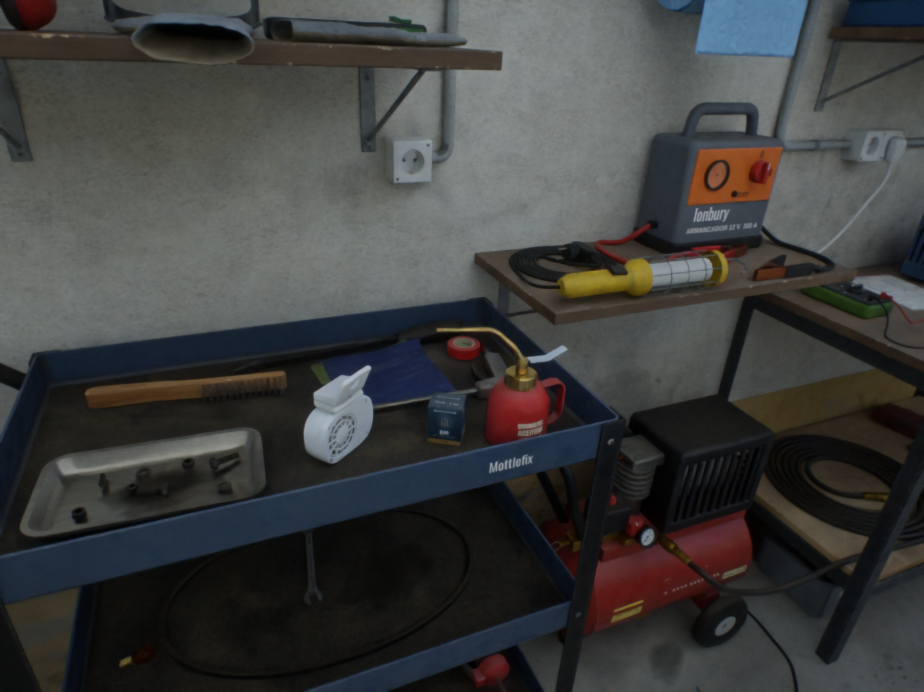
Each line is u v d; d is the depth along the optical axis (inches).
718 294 40.15
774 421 70.21
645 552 50.55
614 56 42.58
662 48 43.75
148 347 36.65
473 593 39.23
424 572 40.61
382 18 35.81
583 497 62.75
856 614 53.26
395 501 27.33
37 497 25.53
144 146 33.99
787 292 55.81
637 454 48.12
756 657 56.43
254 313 40.67
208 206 36.64
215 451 29.98
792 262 46.00
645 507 51.58
